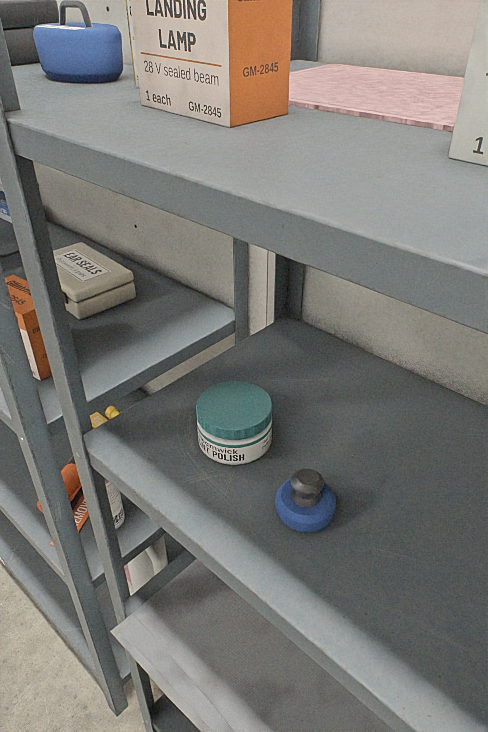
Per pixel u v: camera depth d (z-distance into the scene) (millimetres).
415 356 847
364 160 380
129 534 1142
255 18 426
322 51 735
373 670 496
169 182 369
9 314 700
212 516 634
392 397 802
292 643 915
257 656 898
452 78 607
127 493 686
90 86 822
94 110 511
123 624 945
